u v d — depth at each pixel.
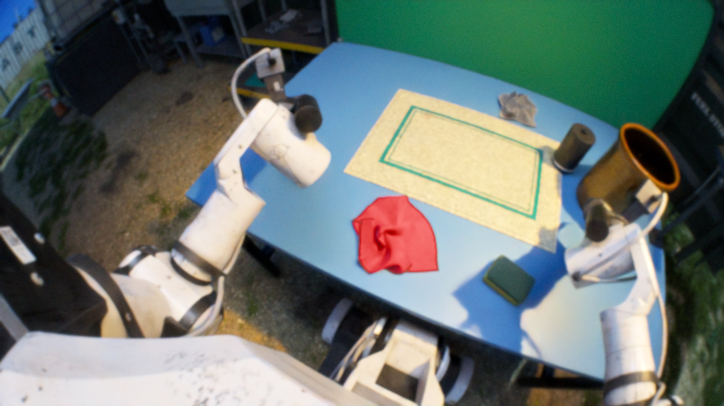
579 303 0.496
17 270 0.058
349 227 0.621
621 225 0.314
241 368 0.051
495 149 0.723
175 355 0.050
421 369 0.516
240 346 0.062
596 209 0.345
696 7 0.285
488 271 0.530
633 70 0.599
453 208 0.631
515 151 0.718
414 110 0.812
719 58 0.559
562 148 0.633
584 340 0.453
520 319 0.494
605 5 0.514
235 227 0.331
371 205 0.642
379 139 0.752
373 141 0.749
